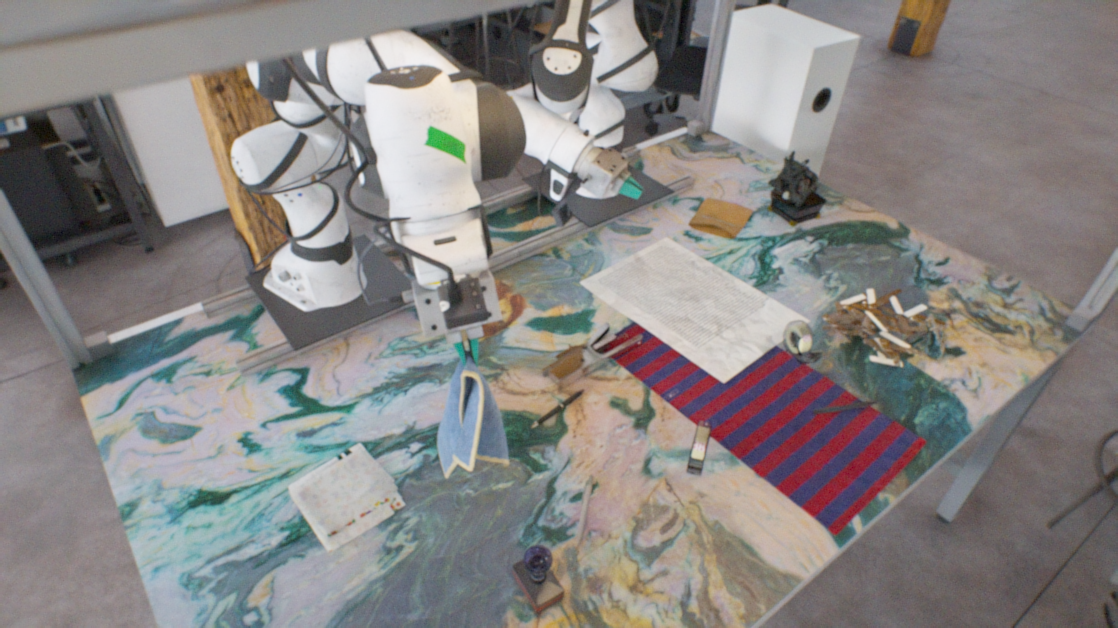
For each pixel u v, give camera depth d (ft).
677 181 6.328
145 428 4.176
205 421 4.224
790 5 18.946
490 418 2.559
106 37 0.544
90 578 6.116
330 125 4.004
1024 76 15.284
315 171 4.160
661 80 10.974
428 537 3.645
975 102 14.183
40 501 6.707
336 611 3.336
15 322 8.671
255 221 8.350
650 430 4.217
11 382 7.893
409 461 4.016
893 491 3.904
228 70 7.294
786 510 3.800
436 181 2.071
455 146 2.074
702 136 7.238
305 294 4.893
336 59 2.740
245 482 3.891
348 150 3.114
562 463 4.020
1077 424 7.629
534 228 5.881
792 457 4.058
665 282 5.333
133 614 5.877
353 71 2.756
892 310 5.117
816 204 5.913
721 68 6.904
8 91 0.525
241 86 7.464
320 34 0.642
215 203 10.126
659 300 5.152
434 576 3.479
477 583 3.454
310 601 3.372
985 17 18.383
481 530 3.680
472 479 3.927
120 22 0.553
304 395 4.397
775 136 7.309
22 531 6.458
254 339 4.786
